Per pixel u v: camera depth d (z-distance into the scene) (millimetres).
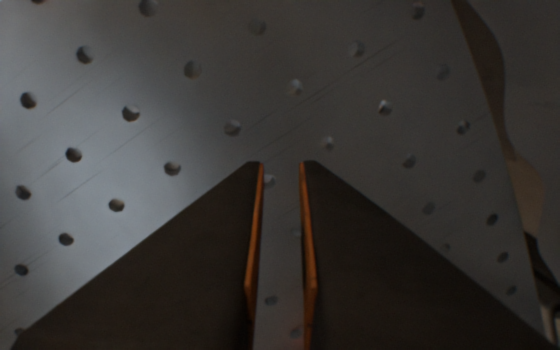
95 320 72
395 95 284
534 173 567
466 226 333
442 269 71
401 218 329
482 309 61
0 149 300
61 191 315
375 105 287
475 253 346
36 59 272
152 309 73
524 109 265
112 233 332
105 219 326
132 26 264
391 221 89
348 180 314
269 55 272
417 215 328
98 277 85
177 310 72
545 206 322
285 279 354
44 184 313
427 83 279
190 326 68
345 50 270
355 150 303
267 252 341
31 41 266
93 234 332
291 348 391
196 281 79
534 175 569
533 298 373
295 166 308
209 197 111
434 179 313
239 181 118
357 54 278
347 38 266
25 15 258
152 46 270
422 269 72
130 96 284
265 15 261
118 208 330
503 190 318
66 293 358
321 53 271
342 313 66
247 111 290
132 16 261
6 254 340
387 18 260
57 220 326
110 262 344
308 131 296
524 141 279
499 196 320
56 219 326
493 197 321
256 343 386
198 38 267
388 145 301
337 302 69
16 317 370
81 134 296
